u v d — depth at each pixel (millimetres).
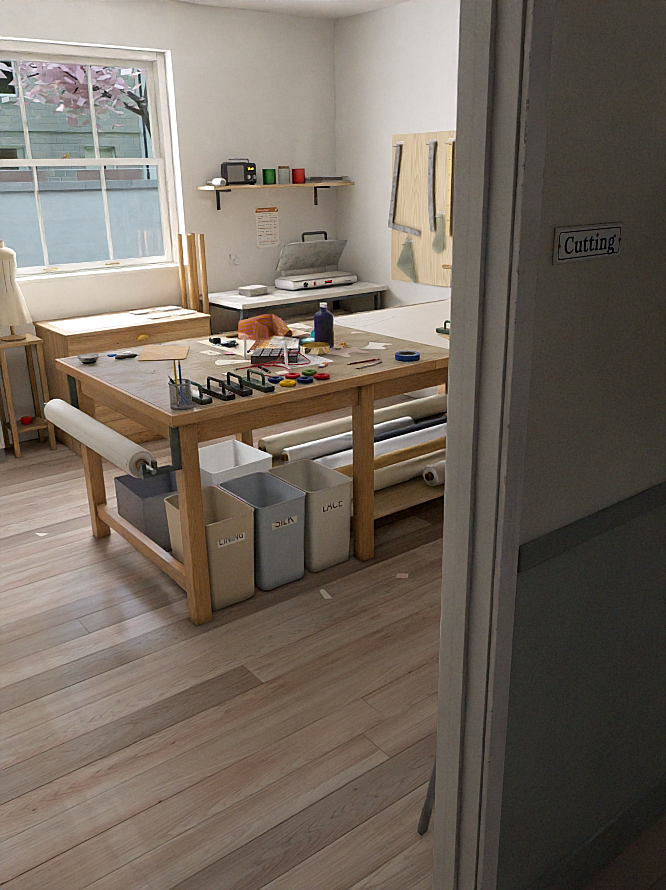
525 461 1381
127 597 3348
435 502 4242
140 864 2049
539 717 1641
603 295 1398
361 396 3351
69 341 4765
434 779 2033
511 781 1637
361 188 6181
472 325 1294
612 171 1323
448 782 1626
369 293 6125
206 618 3140
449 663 1556
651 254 1458
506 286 1236
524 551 1422
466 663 1511
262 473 3608
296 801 2244
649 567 1773
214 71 5535
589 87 1233
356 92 5987
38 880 2009
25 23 4733
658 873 1993
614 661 1785
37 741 2504
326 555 3529
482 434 1347
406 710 2613
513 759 1619
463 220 1276
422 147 5550
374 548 3739
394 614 3180
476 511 1401
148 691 2735
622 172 1341
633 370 1522
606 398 1489
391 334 4051
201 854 2076
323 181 6043
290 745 2464
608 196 1334
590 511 1557
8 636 3080
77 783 2328
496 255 1238
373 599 3294
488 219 1235
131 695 2716
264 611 3220
